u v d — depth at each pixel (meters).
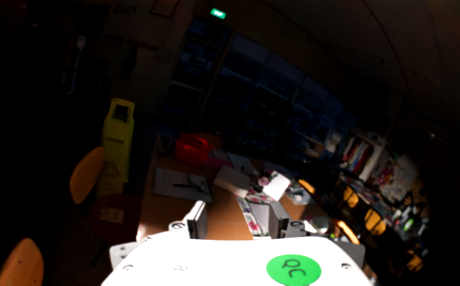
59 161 1.375
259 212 0.952
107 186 1.281
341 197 2.080
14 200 0.570
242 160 1.576
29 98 1.915
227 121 3.935
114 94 3.231
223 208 0.882
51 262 0.564
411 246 1.125
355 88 4.662
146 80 3.318
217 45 3.392
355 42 2.678
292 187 1.463
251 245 0.069
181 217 0.710
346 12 1.912
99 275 0.743
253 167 1.487
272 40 3.500
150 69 3.233
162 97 3.633
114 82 3.112
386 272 1.536
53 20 1.754
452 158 1.704
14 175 0.785
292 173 4.232
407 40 1.313
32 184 0.910
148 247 0.065
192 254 0.061
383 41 1.901
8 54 1.176
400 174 3.502
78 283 0.590
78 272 0.658
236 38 3.370
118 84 3.162
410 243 1.181
